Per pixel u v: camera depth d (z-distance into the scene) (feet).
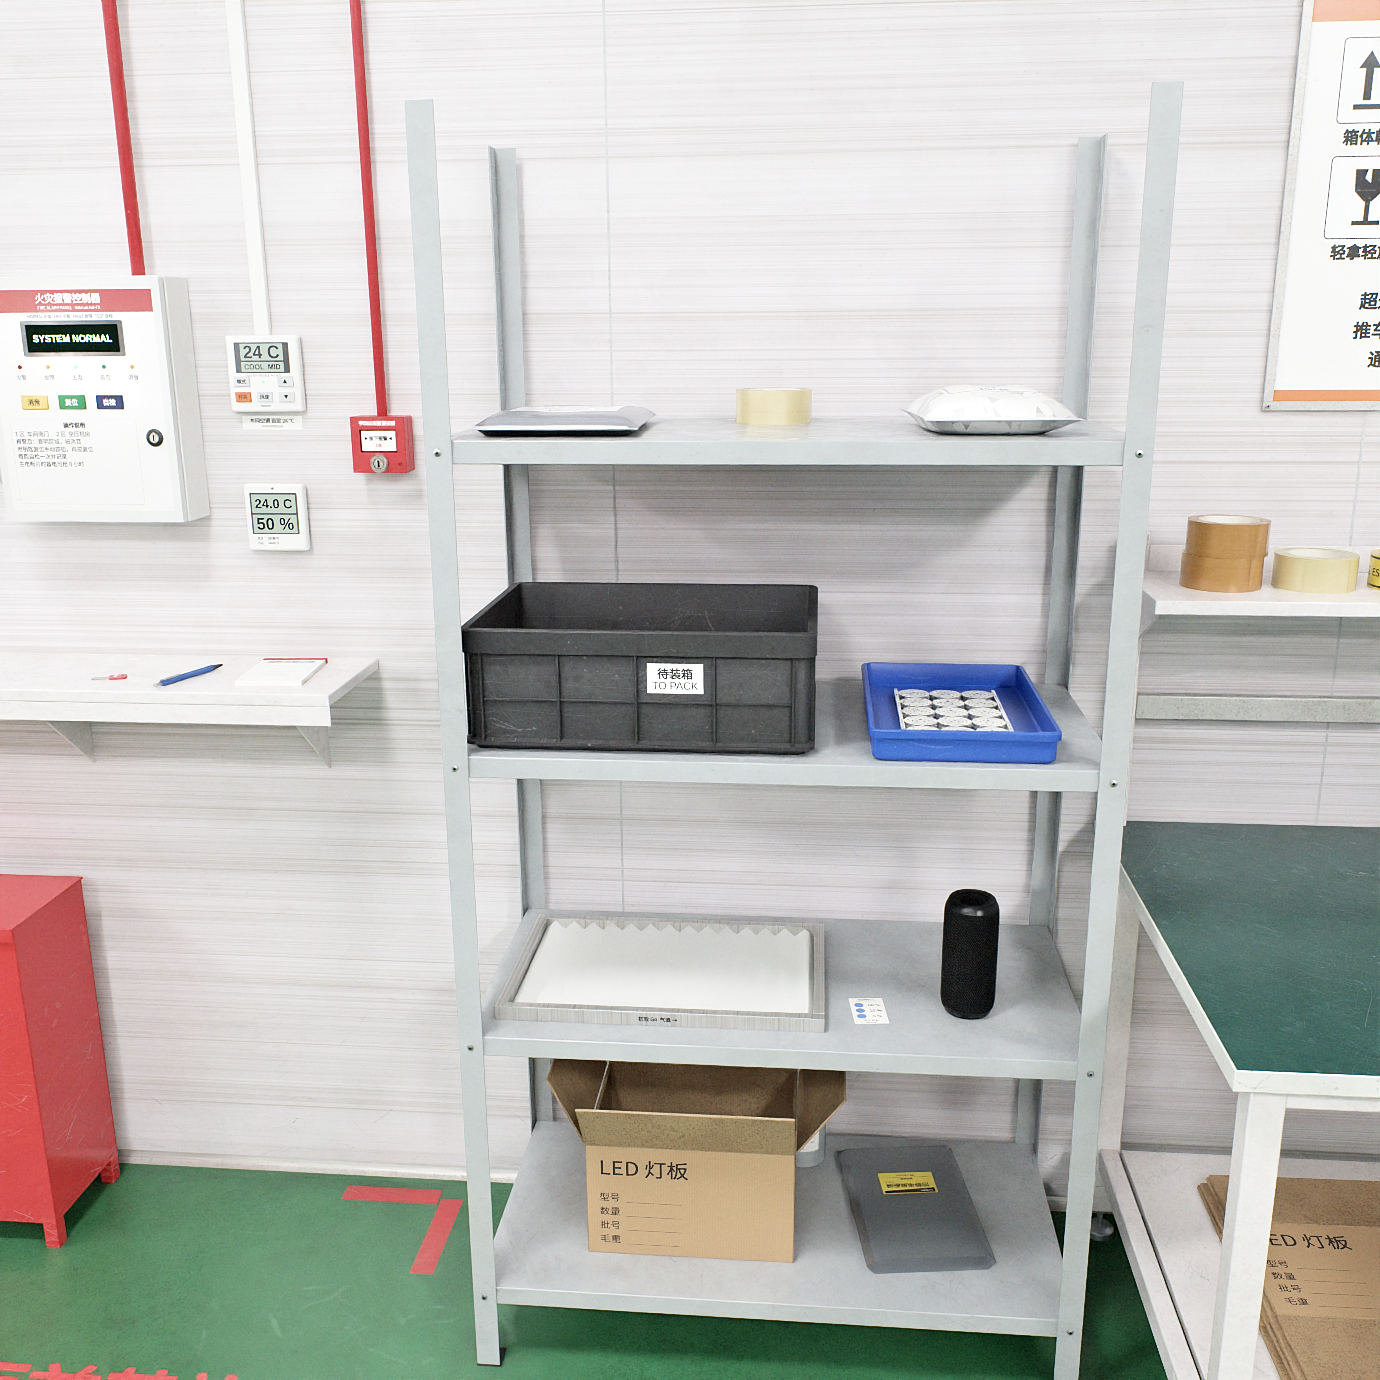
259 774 7.695
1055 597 6.938
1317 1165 7.324
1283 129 6.343
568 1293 6.596
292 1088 8.219
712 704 5.843
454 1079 8.097
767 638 5.726
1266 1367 5.906
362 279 6.919
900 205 6.587
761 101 6.522
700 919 7.504
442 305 5.401
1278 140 6.357
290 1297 7.225
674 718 5.888
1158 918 6.016
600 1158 6.723
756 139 6.569
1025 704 6.544
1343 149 6.329
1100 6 6.280
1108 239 6.539
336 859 7.790
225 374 7.113
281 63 6.681
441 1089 8.124
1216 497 6.807
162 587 7.455
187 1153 8.411
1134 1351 6.802
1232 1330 5.163
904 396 6.820
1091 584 6.979
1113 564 6.942
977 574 7.020
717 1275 6.697
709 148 6.600
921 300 6.692
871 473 6.935
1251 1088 4.788
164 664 7.327
